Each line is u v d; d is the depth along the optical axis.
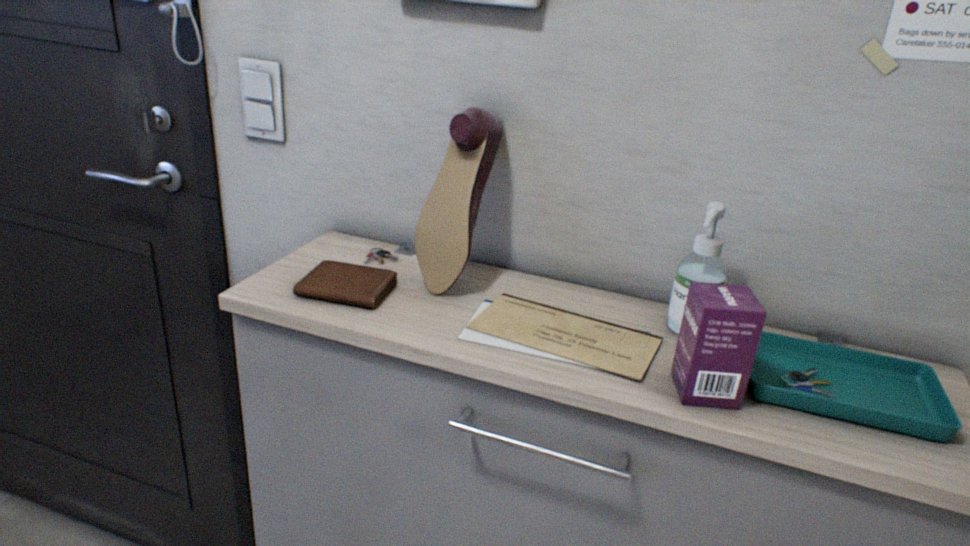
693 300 0.714
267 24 1.015
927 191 0.789
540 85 0.903
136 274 1.330
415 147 1.005
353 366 0.862
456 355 0.788
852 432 0.705
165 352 1.383
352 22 0.965
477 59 0.920
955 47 0.728
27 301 1.488
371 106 1.005
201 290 1.283
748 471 0.716
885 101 0.770
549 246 0.988
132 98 1.163
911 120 0.768
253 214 1.166
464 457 0.853
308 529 1.021
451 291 0.935
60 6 1.143
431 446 0.866
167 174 1.186
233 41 1.048
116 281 1.359
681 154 0.871
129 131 1.194
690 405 0.726
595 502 0.805
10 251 1.442
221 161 1.147
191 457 1.493
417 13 0.926
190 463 1.502
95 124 1.217
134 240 1.290
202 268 1.259
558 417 0.778
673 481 0.755
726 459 0.720
